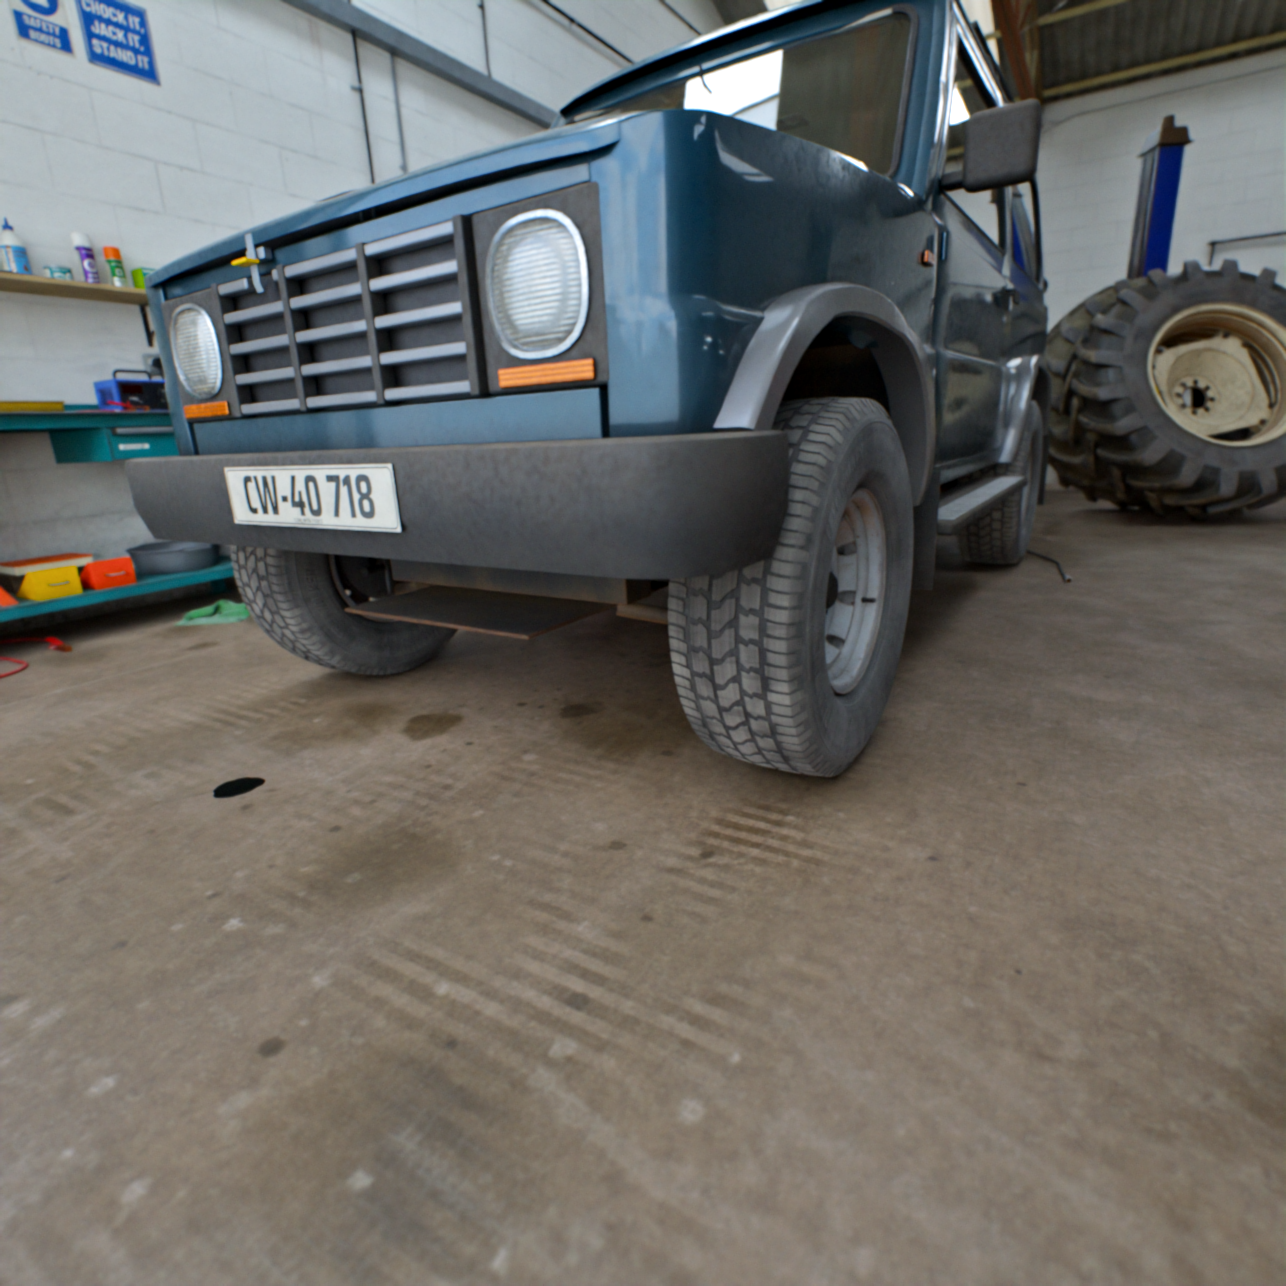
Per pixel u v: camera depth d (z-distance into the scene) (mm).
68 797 1611
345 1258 674
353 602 2183
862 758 1609
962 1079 824
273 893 1229
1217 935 1025
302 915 1168
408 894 1208
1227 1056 836
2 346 3031
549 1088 838
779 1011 931
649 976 1001
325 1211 716
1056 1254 649
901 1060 852
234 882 1266
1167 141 5430
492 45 5087
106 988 1030
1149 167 5588
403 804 1507
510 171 1231
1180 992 930
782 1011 931
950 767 1548
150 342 3489
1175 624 2462
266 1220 710
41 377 3153
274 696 2195
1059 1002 923
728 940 1063
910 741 1681
